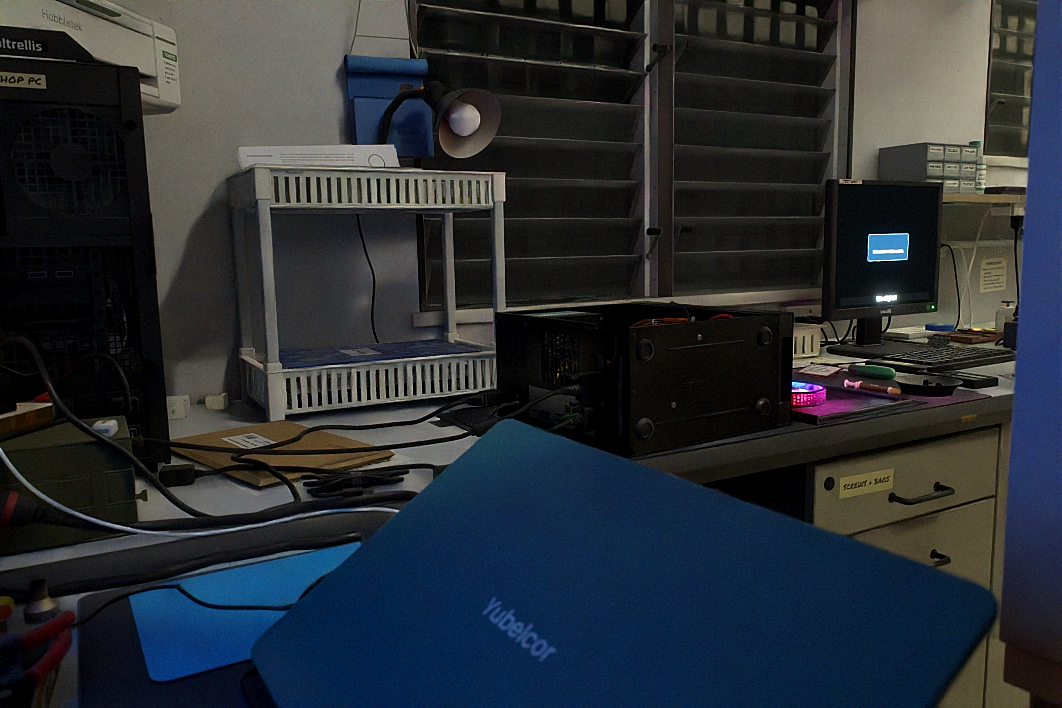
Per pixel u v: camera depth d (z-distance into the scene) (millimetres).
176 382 1417
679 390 1045
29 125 865
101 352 913
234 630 615
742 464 1092
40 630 536
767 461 1116
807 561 355
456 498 553
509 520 499
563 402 1122
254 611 646
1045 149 413
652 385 1020
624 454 1019
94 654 587
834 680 304
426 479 949
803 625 330
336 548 777
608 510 457
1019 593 444
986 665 1471
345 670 461
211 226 1417
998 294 2536
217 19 1386
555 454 534
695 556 393
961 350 1766
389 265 1579
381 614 488
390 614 483
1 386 760
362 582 528
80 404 916
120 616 648
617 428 1028
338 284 1535
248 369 1398
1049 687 441
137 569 742
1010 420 1395
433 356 1356
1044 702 454
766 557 369
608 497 467
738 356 1098
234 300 1448
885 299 1872
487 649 415
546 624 407
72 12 1018
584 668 371
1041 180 416
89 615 642
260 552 770
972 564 1414
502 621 426
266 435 1133
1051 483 425
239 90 1415
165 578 723
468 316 1656
